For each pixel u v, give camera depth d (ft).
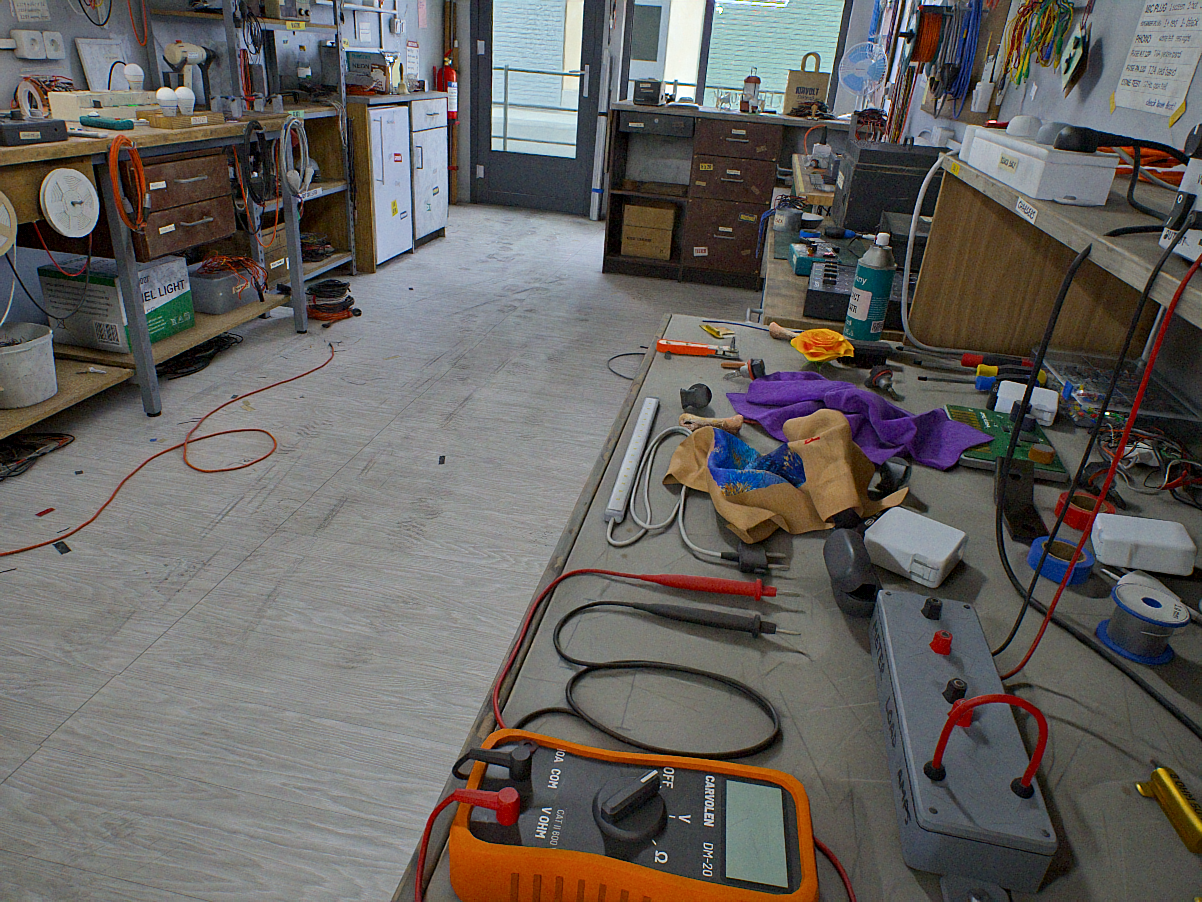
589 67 19.975
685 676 1.923
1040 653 2.099
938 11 9.779
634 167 16.657
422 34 18.928
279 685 5.409
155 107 9.188
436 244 17.302
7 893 4.011
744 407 3.428
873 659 2.010
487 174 21.554
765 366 3.940
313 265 13.412
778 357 4.076
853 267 5.344
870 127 14.043
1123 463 3.216
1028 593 2.029
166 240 8.469
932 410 3.283
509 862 1.309
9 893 4.012
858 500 2.425
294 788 4.686
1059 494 2.929
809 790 1.646
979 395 3.794
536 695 1.831
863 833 1.562
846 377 3.883
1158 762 1.785
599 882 1.312
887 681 1.837
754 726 1.794
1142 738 1.848
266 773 4.766
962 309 4.272
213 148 9.113
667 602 2.178
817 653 2.034
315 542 6.944
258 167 11.228
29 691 5.202
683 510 2.628
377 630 5.979
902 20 14.938
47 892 4.030
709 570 2.330
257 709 5.205
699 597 2.209
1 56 8.785
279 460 8.206
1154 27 4.690
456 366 10.927
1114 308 4.128
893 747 1.701
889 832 1.569
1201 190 1.723
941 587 2.338
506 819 1.359
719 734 1.765
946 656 1.851
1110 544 2.429
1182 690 2.008
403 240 15.819
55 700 5.150
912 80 12.198
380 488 7.849
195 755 4.845
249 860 4.263
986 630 2.170
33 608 5.920
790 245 5.998
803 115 14.916
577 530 2.479
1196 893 1.497
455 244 17.432
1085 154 2.563
